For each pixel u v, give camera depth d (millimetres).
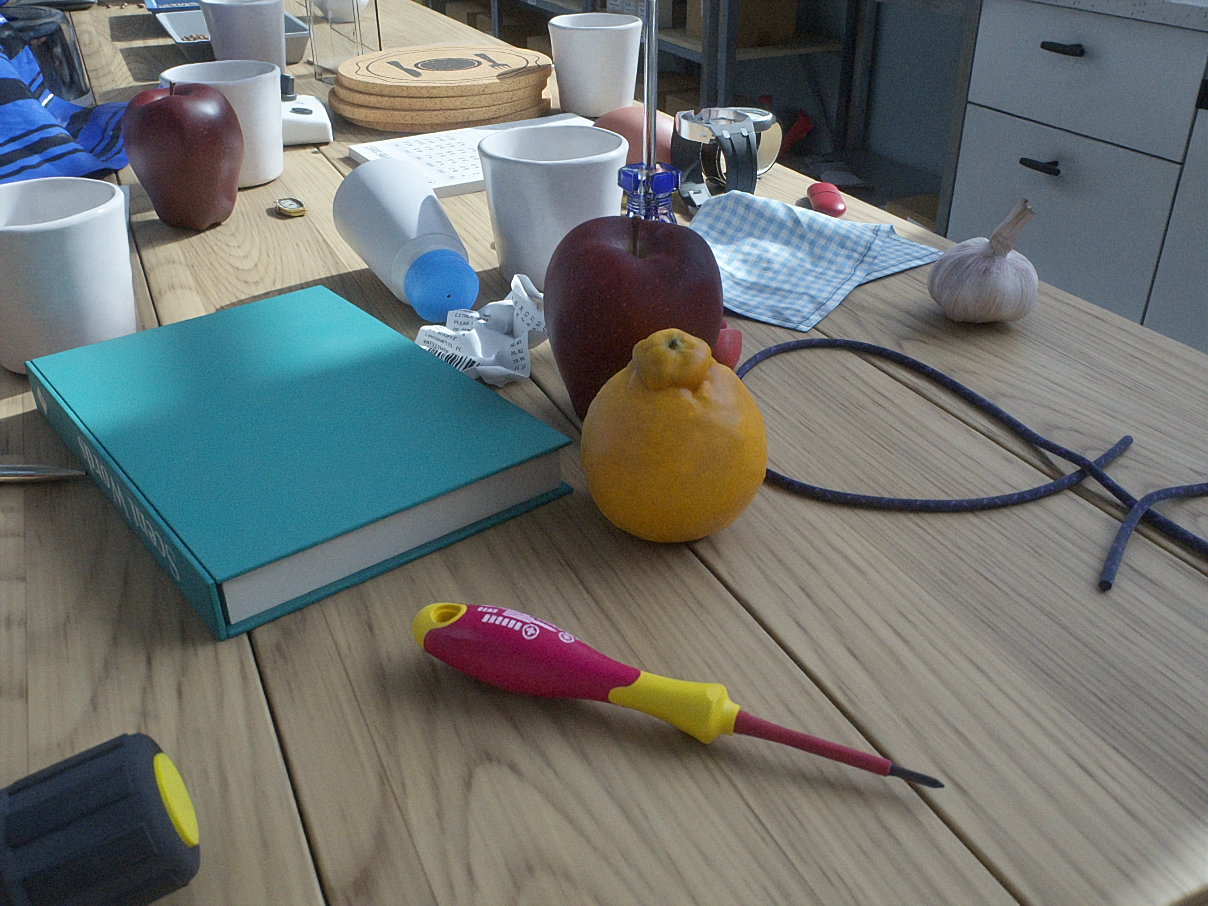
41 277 515
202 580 360
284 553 372
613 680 330
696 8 3460
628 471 388
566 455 476
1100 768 317
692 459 383
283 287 651
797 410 510
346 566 395
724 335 527
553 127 657
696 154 777
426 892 283
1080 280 2047
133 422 453
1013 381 534
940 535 421
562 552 413
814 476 459
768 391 527
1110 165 1931
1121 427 493
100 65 1254
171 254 703
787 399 520
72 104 1026
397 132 971
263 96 798
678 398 385
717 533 423
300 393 475
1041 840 295
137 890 259
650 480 385
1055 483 444
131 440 440
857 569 402
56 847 252
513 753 325
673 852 293
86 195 568
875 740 328
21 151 815
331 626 377
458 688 349
